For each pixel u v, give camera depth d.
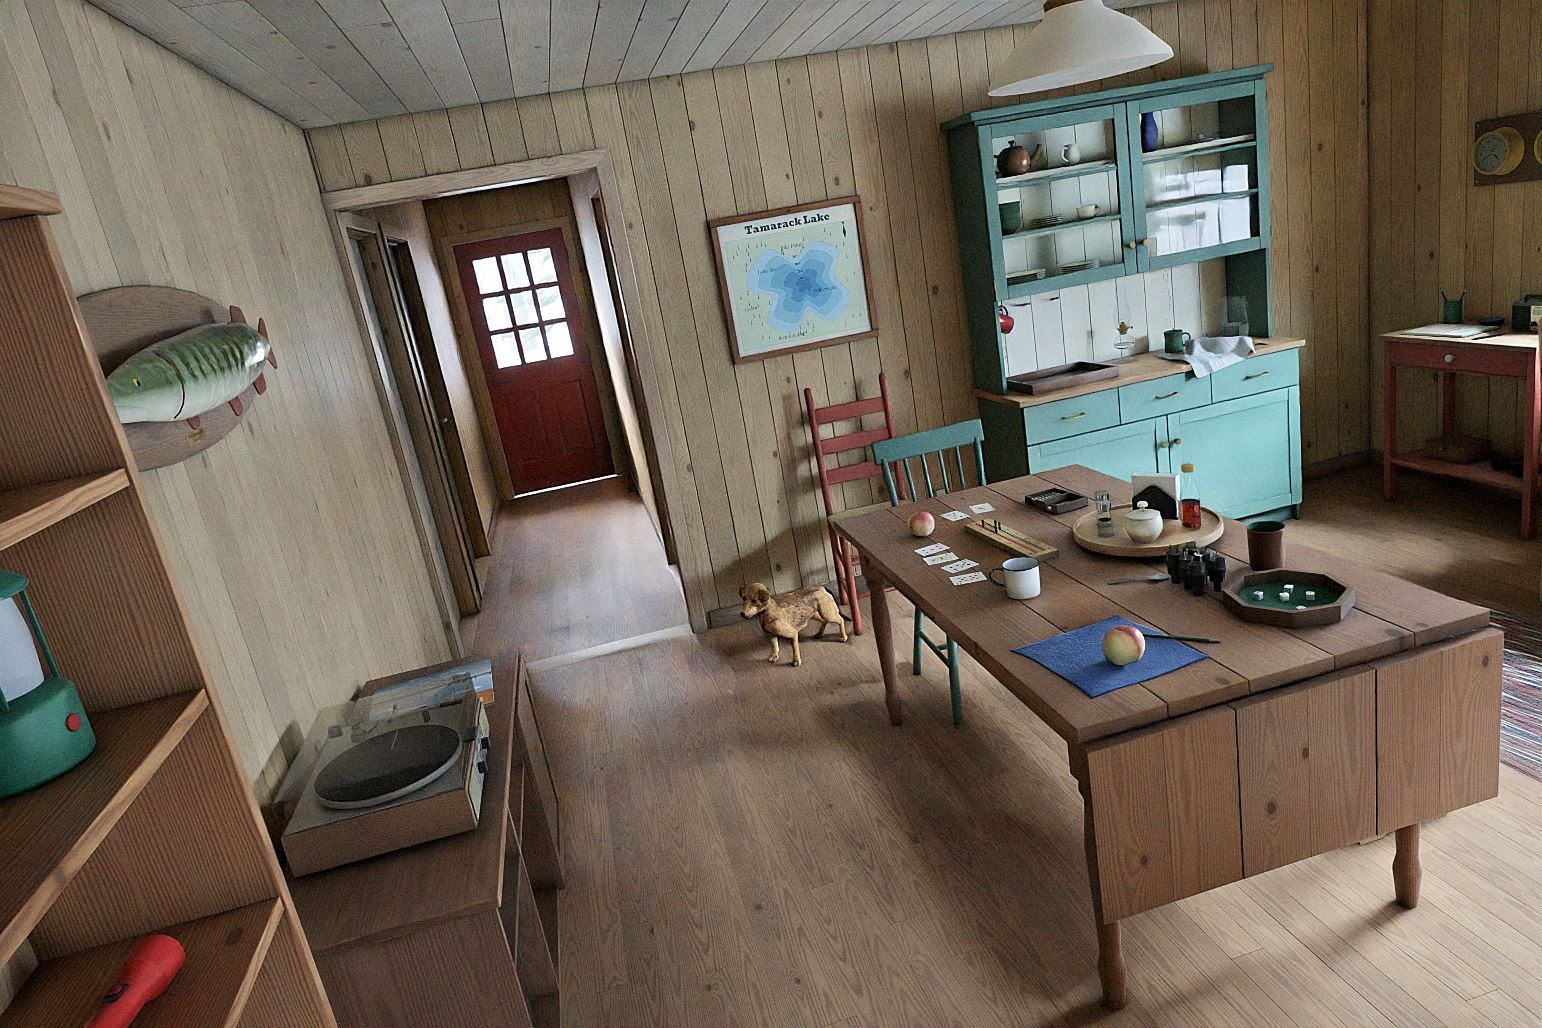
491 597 5.595
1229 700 1.968
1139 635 1.977
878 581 3.250
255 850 1.155
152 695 1.089
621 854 2.959
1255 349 4.315
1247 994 2.078
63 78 1.789
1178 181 4.543
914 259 4.384
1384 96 4.607
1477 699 1.959
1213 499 4.465
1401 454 4.588
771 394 4.380
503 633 4.990
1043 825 2.743
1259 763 1.872
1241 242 4.358
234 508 2.143
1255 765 1.871
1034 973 2.234
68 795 0.888
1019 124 4.012
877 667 3.878
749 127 4.096
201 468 2.012
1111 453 4.294
